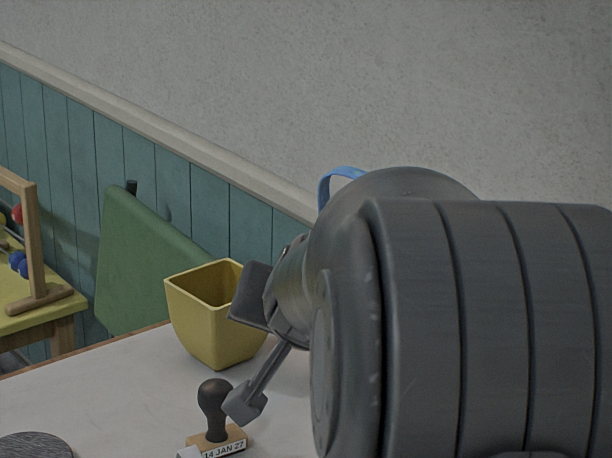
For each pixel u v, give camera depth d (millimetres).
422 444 284
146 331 1199
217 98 1593
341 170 987
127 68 1795
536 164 1115
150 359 1148
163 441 1022
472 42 1133
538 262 290
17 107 2232
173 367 1135
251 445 1016
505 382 281
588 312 284
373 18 1252
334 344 302
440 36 1170
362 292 292
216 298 1166
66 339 2185
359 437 293
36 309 2106
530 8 1048
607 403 283
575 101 1041
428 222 300
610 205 1047
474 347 281
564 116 1060
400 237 294
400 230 296
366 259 295
